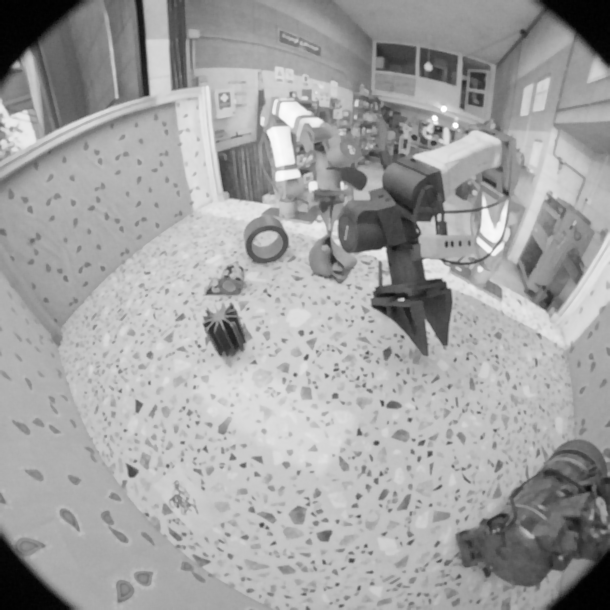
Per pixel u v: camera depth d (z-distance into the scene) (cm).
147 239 71.4
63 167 25.8
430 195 24.4
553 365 35.5
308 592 12.7
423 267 31.0
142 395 34.5
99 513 10.3
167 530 17.7
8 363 10.9
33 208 21.9
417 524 20.3
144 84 52.1
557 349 38.6
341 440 31.8
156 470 25.2
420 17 112.6
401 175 25.2
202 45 83.2
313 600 11.5
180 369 39.2
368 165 481.7
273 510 23.7
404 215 27.4
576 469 8.6
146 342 42.8
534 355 38.7
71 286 45.3
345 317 48.1
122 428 28.9
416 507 22.6
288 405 35.8
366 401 36.1
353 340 44.4
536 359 37.8
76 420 24.6
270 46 135.7
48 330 36.2
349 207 27.7
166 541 15.6
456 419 32.2
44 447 10.0
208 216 82.2
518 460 23.0
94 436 25.7
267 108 48.3
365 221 27.3
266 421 33.8
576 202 104.1
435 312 31.9
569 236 109.6
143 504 19.8
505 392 33.9
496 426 29.4
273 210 80.0
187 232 74.4
